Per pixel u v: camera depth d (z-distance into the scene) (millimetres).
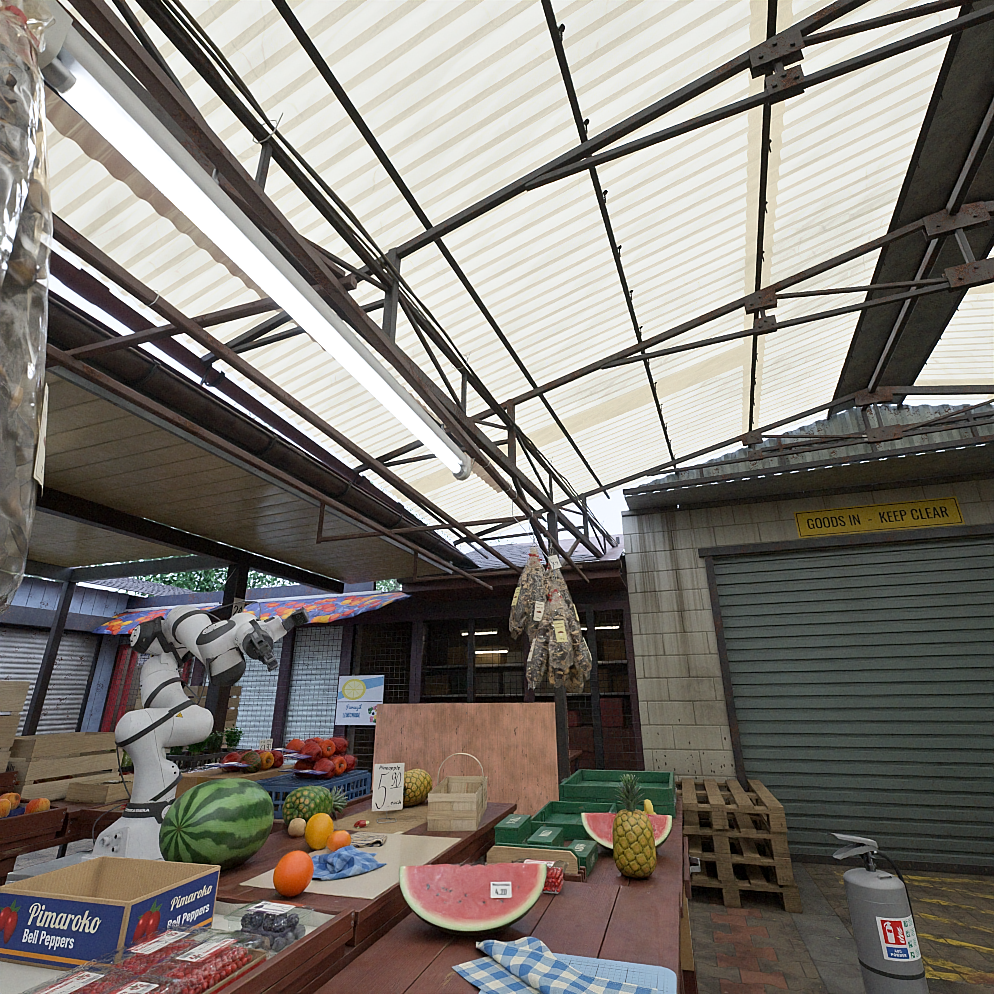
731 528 5149
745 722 4646
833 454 4355
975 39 1879
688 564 5160
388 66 1585
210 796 1238
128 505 2856
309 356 2559
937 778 4140
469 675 5447
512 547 7150
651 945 998
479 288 2431
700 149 2043
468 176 1937
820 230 2558
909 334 3469
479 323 2610
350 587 6204
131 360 1827
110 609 6951
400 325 2505
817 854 4186
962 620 4421
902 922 1924
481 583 3868
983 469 4553
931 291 2466
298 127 1680
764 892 3586
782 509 5066
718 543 5139
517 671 7192
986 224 2491
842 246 2703
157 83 685
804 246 2637
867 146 2193
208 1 1376
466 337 2693
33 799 2086
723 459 4666
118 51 651
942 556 4594
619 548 5536
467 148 1854
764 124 1975
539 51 1636
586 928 1073
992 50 1929
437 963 942
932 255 2774
